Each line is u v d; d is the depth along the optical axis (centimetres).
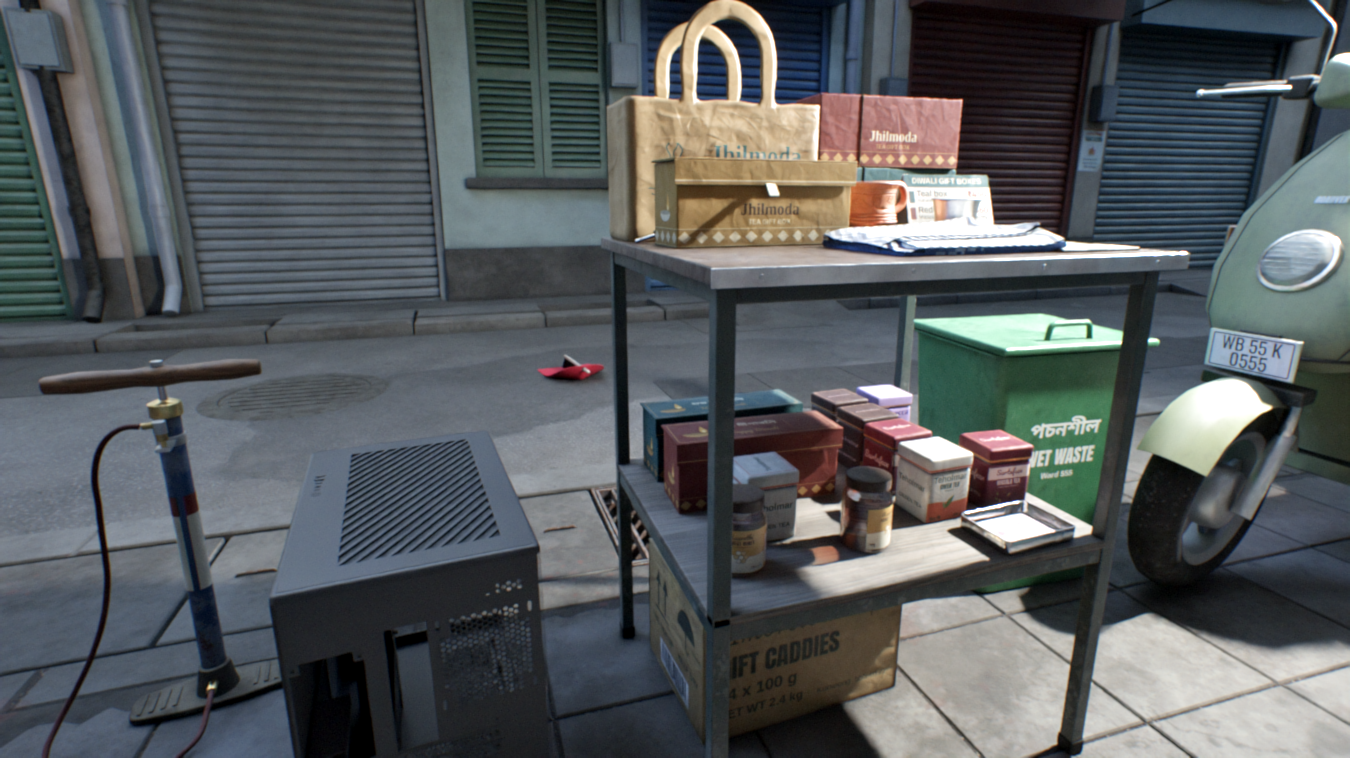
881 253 79.9
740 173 86.7
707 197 86.3
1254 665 121.3
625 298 113.2
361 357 355.9
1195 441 124.9
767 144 102.7
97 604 139.6
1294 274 130.2
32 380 310.4
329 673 100.9
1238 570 151.9
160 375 100.0
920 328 149.6
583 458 217.4
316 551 77.6
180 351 370.5
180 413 102.7
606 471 205.8
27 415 261.3
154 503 185.2
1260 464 134.2
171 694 112.4
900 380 134.5
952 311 499.4
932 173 116.2
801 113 103.3
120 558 157.2
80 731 106.8
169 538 165.1
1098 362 131.4
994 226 91.2
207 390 294.7
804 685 107.6
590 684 116.1
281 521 173.6
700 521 98.7
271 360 349.5
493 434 239.4
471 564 76.3
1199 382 306.3
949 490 97.3
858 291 71.7
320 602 71.1
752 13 97.4
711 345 69.0
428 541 80.5
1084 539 93.0
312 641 71.7
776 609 77.7
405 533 81.8
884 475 89.5
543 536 167.5
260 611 136.8
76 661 123.4
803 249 85.8
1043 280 79.1
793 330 427.1
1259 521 174.8
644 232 99.3
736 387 297.7
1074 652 98.8
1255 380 135.1
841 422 118.3
